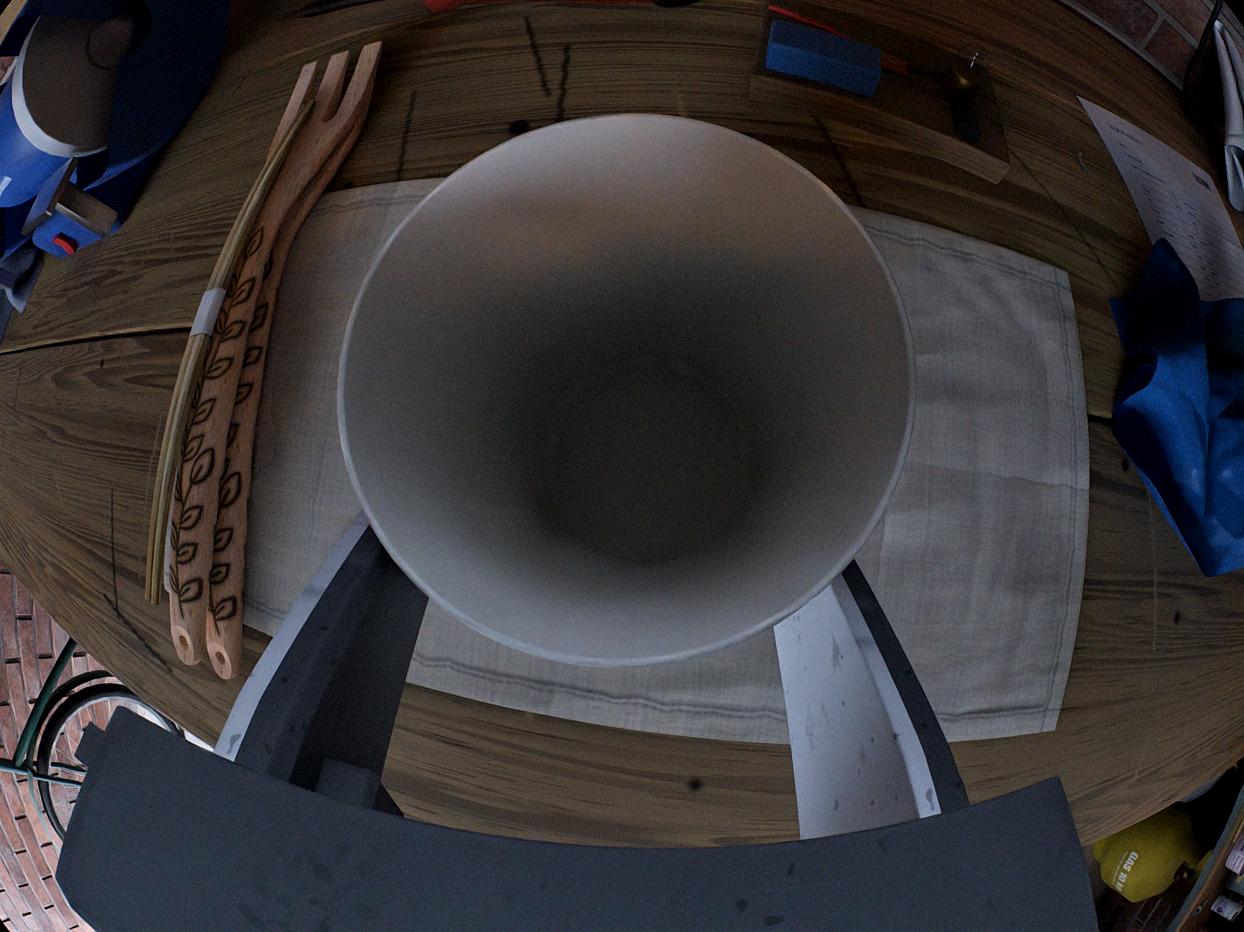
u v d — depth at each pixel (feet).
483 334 0.354
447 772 0.521
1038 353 0.512
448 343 0.319
